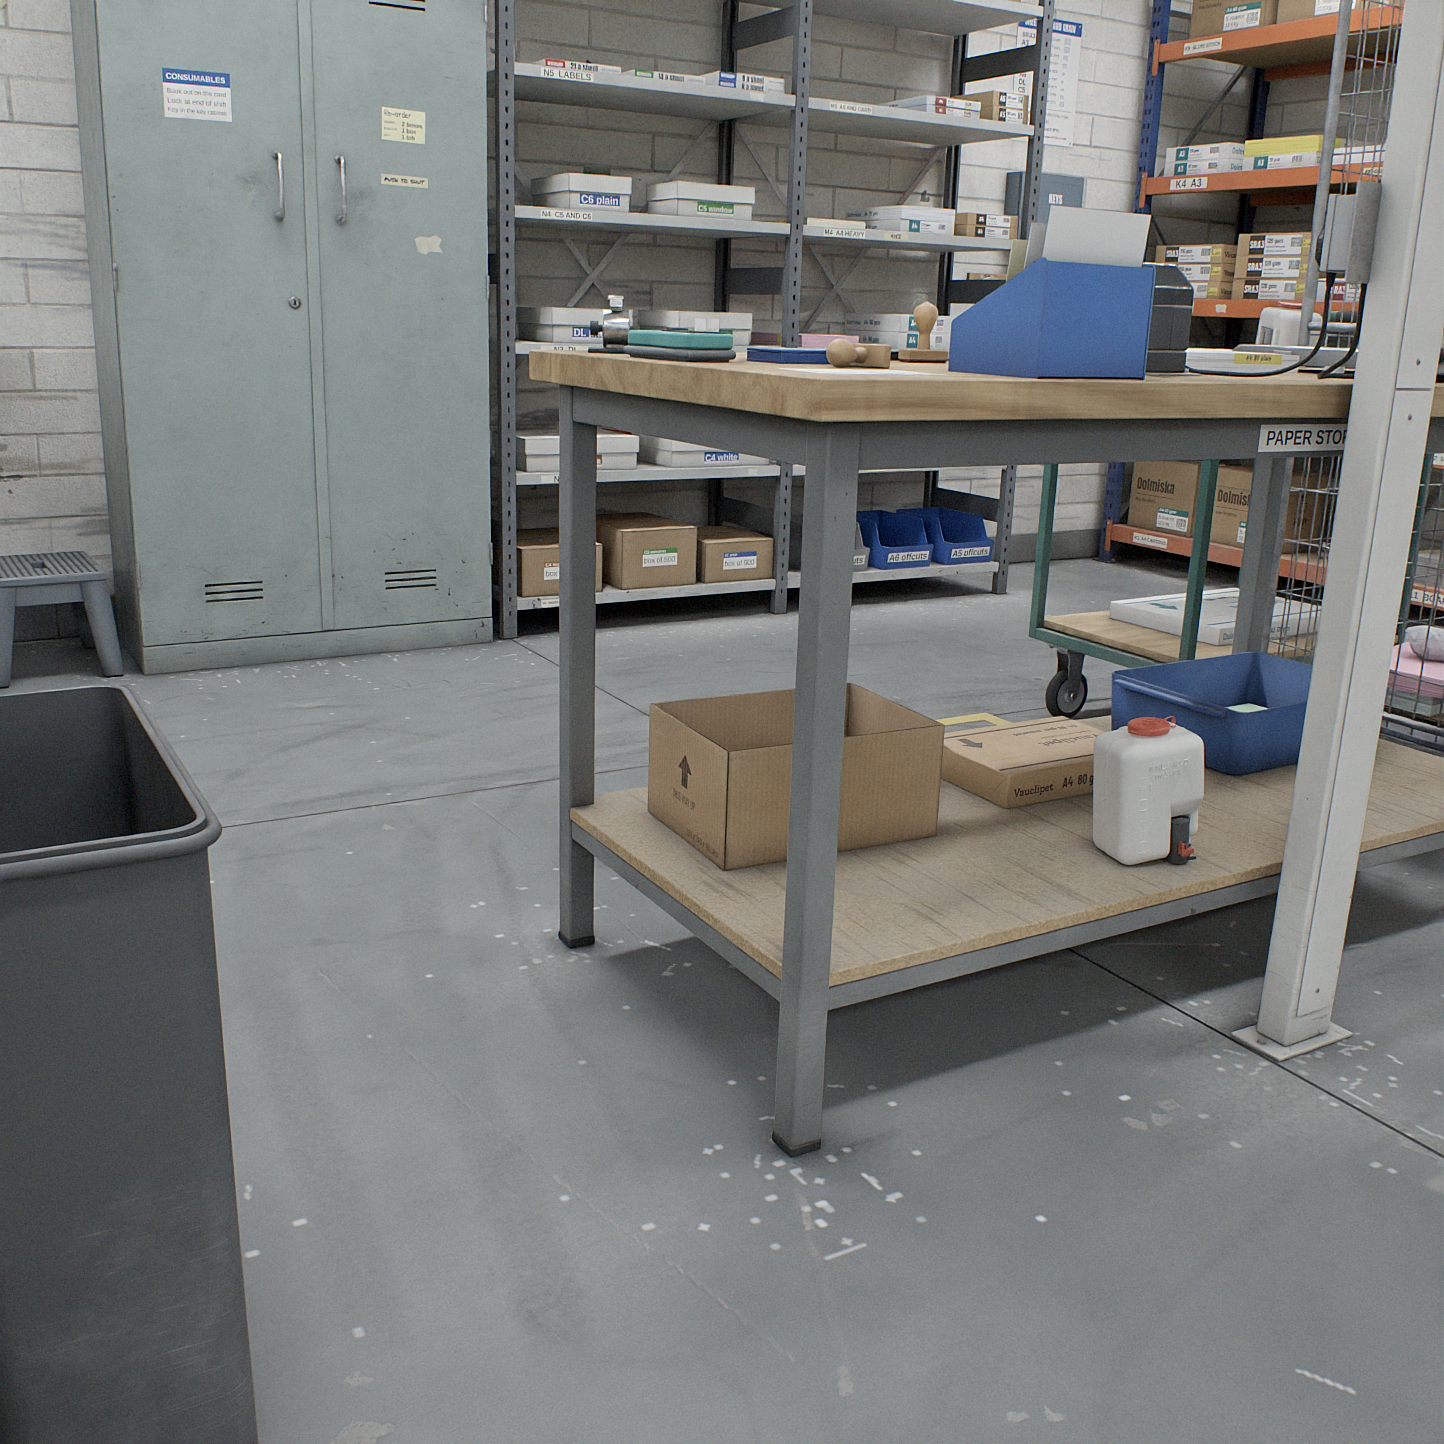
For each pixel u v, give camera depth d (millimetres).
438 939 2083
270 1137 1574
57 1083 946
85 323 3642
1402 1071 1787
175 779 1047
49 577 3326
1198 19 4918
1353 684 1697
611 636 4035
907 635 4167
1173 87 5257
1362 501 1640
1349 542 1662
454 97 3489
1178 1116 1673
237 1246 1060
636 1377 1236
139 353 3281
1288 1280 1385
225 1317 1056
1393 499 1646
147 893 944
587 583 1929
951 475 5197
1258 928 2207
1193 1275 1390
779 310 4662
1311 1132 1646
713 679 3601
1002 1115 1667
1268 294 4812
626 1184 1513
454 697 3363
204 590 3495
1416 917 2265
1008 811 2047
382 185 3458
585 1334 1287
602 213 3783
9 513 3667
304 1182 1496
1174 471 5267
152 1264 1014
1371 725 1737
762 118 4253
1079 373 1487
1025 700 3496
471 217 3588
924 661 3859
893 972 1579
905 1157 1577
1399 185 1551
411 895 2234
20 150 3466
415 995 1912
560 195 3802
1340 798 1743
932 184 4833
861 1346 1282
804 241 4447
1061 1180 1542
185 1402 1056
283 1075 1702
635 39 4181
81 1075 953
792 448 1411
